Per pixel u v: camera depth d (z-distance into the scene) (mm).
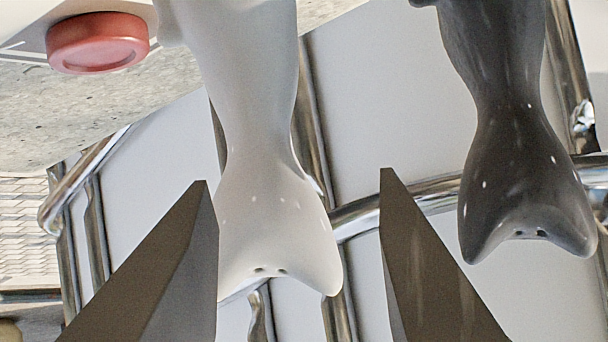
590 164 819
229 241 333
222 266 334
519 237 344
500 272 831
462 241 339
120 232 1388
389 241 142
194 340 150
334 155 916
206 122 1136
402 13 881
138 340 130
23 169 590
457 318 128
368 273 885
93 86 491
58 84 481
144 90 507
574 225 336
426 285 134
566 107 851
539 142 337
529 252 834
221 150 1048
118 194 1387
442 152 855
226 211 335
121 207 1380
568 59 853
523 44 344
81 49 421
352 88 900
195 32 344
